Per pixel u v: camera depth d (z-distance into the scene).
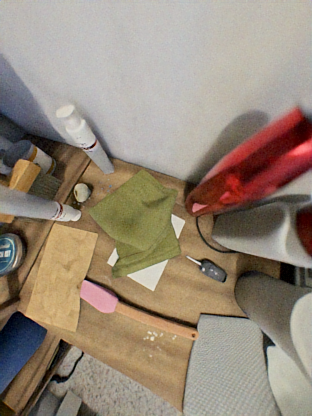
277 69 0.071
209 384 0.159
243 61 0.074
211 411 0.152
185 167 0.247
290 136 0.054
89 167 0.311
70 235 0.249
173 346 0.181
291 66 0.067
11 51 0.124
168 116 0.149
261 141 0.070
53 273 0.221
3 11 0.097
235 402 0.154
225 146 0.158
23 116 0.268
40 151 0.265
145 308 0.205
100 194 0.284
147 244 0.217
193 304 0.206
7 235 0.223
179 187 0.290
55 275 0.220
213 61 0.081
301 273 0.185
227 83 0.091
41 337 0.405
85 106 0.177
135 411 0.645
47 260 0.229
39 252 0.240
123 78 0.119
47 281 0.215
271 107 0.093
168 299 0.210
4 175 0.306
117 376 0.693
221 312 0.199
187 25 0.068
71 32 0.090
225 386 0.159
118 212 0.258
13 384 0.386
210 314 0.199
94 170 0.307
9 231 0.250
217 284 0.218
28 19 0.093
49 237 0.246
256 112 0.103
